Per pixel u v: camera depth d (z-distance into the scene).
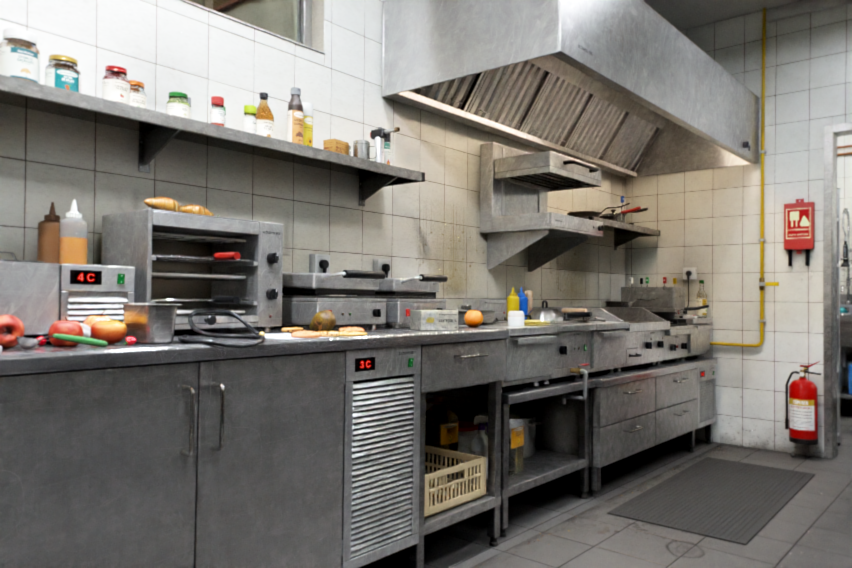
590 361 3.472
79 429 1.497
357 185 3.096
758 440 4.668
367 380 2.528
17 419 1.405
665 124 5.106
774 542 2.867
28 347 1.487
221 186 2.556
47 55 2.099
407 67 3.109
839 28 4.420
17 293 1.677
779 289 4.603
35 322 1.707
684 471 3.982
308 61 2.880
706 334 4.773
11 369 1.385
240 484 1.809
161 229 2.110
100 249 2.215
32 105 2.015
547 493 3.514
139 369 1.599
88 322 1.740
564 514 3.179
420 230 3.431
